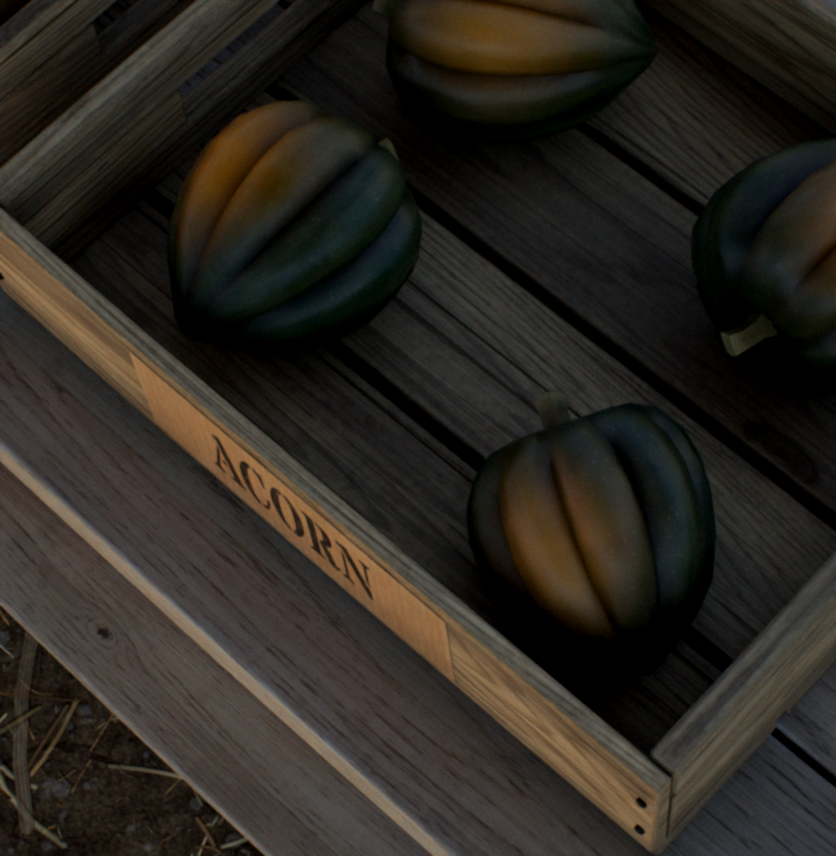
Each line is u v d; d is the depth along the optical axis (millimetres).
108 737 1796
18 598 1615
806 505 1081
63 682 1820
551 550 964
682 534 972
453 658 1004
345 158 1047
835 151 1043
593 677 1036
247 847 1747
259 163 1040
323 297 1051
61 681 1821
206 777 1544
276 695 1057
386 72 1198
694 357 1108
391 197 1050
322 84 1198
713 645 1040
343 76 1199
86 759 1789
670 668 1036
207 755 1552
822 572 957
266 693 1063
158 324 1138
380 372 1117
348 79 1198
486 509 993
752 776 1021
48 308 1103
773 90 1172
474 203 1157
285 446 1102
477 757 1035
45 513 1645
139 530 1100
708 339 1112
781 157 1036
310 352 1124
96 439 1124
